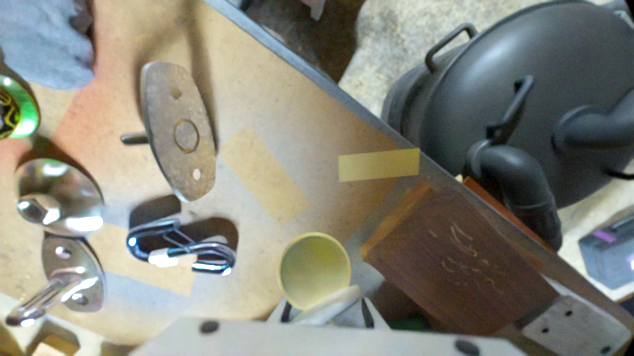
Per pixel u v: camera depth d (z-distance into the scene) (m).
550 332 0.227
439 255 0.192
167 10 0.171
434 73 0.652
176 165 0.163
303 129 0.198
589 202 1.190
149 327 0.277
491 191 0.549
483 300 0.206
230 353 0.061
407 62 0.998
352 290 0.138
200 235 0.234
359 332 0.072
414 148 0.201
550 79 0.454
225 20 0.173
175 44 0.178
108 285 0.257
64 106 0.195
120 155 0.208
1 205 0.227
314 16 0.911
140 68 0.184
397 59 0.995
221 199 0.220
